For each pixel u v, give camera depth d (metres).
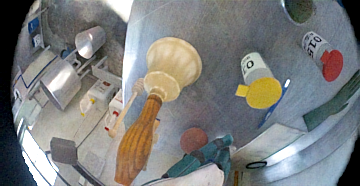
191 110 0.248
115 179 0.069
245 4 0.115
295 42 0.124
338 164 0.115
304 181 0.225
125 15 0.990
